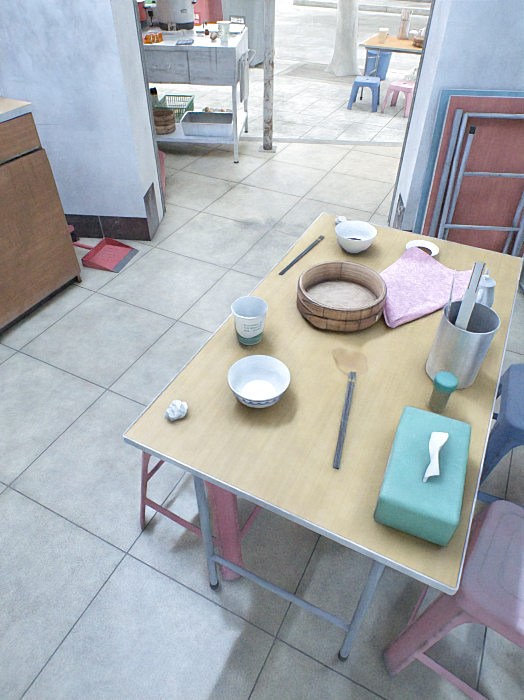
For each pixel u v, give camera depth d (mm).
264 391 945
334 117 4528
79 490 1600
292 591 1367
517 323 2267
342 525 752
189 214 3061
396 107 4773
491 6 1935
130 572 1403
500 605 920
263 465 833
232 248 2756
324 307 1056
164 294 2421
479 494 1406
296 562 1428
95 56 2182
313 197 3255
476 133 2134
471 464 837
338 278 1222
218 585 1373
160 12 3456
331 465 834
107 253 2701
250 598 1352
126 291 2438
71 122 2390
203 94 5069
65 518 1527
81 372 2009
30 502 1567
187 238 2837
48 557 1434
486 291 1066
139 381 1973
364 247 1317
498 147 2156
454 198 2240
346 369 1009
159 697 1181
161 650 1256
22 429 1787
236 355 1039
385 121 4450
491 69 2082
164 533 1492
